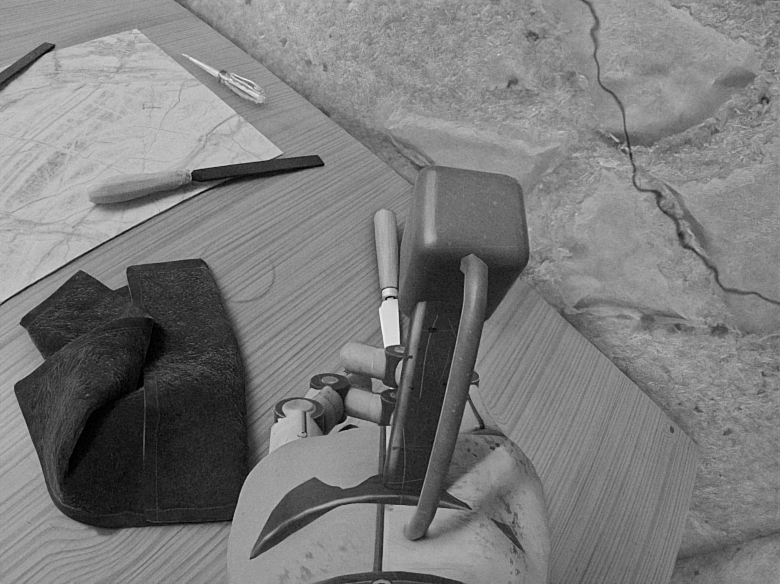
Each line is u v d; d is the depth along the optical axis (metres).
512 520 0.097
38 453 0.270
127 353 0.308
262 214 0.470
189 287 0.382
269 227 0.464
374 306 0.458
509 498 0.101
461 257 0.070
